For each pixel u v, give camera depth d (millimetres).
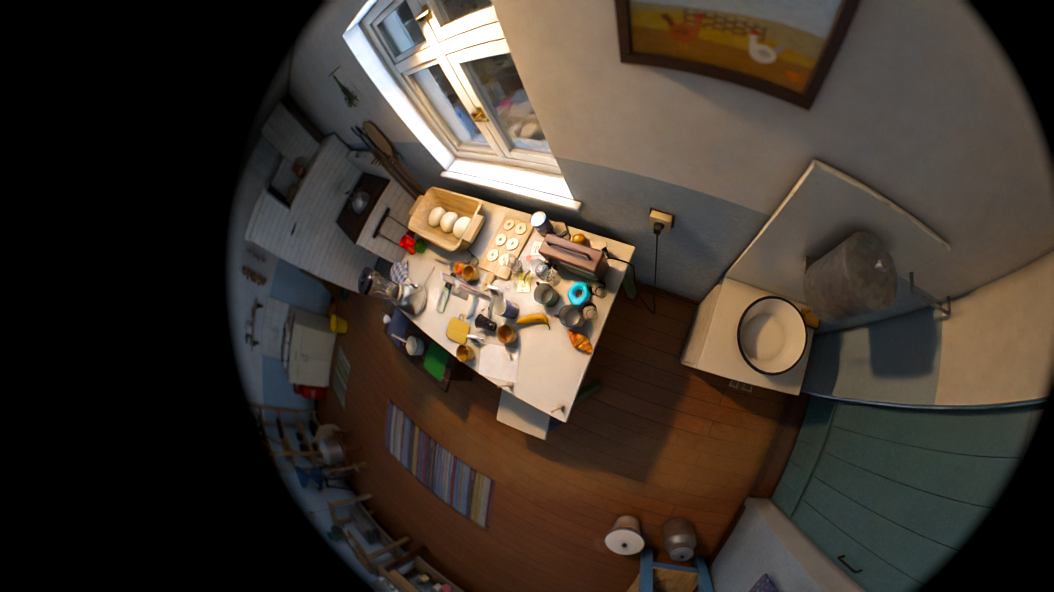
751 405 1525
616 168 698
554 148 688
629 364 1649
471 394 1552
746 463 1378
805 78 269
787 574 471
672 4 233
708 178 607
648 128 518
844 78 238
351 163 1255
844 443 938
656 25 275
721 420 1501
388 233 1489
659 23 271
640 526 1222
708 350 987
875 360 842
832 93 274
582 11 275
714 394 1565
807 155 415
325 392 1324
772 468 1345
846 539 468
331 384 1390
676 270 1309
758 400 1534
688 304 1778
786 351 946
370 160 1076
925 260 421
